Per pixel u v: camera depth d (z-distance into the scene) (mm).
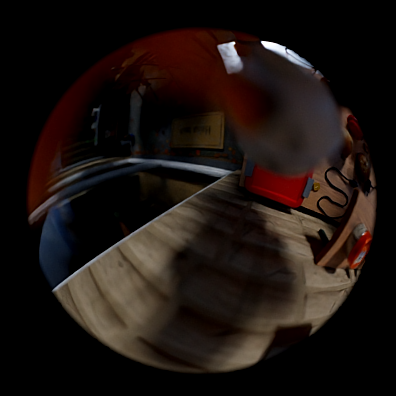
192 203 266
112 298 54
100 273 75
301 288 68
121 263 99
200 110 1010
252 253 139
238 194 340
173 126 1251
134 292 72
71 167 1020
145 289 79
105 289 60
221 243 158
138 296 69
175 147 1373
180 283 97
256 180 251
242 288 91
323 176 171
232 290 91
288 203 219
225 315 63
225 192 348
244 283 97
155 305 65
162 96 1114
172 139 1344
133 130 1723
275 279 95
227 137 1023
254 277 104
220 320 58
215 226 194
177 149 1385
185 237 162
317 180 189
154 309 61
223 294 86
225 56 170
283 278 92
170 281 98
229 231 184
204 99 919
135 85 730
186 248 146
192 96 954
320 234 151
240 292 87
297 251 127
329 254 70
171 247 142
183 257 129
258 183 251
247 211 252
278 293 74
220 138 1047
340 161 109
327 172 158
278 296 70
